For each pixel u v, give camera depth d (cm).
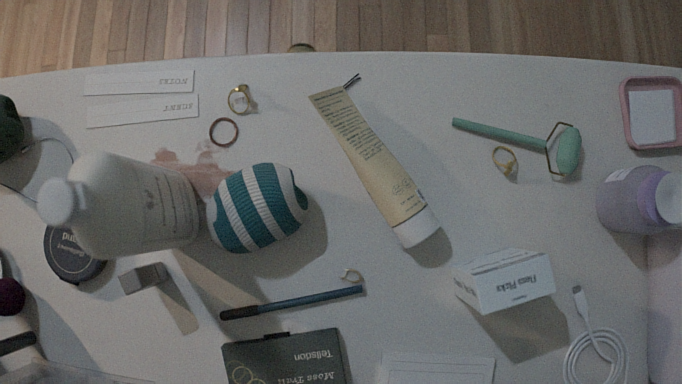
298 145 43.5
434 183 43.3
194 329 42.3
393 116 43.7
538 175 43.4
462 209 43.1
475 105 43.8
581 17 121.8
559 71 44.1
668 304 39.0
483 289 33.8
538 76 44.0
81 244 27.0
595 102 43.9
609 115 43.8
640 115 43.3
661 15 122.2
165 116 43.5
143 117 43.5
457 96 43.8
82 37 120.8
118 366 42.0
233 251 39.3
